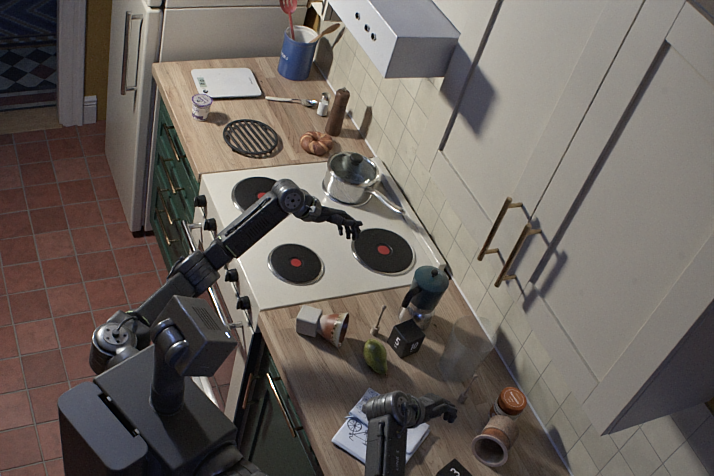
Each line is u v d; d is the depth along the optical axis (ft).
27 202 11.061
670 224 4.074
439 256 7.841
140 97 9.310
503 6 4.889
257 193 7.852
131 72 9.480
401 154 8.262
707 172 3.790
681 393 4.870
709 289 3.893
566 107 4.554
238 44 9.293
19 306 9.944
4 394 9.141
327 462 6.227
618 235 4.431
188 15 8.680
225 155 8.128
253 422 8.121
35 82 12.736
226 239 6.249
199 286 6.160
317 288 7.304
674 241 4.072
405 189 8.324
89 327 10.044
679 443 5.590
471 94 5.381
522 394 6.756
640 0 3.887
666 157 4.004
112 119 10.953
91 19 11.029
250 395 8.087
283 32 9.422
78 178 11.605
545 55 4.651
